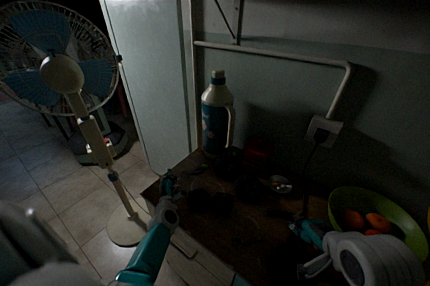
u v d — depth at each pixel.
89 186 1.607
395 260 0.178
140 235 1.233
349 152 0.555
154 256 0.329
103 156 0.917
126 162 1.861
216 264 0.518
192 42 0.685
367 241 0.198
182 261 0.779
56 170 1.761
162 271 1.093
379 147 0.499
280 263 0.425
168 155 1.353
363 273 0.183
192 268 0.731
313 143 0.611
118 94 2.347
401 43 0.378
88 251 1.177
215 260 0.506
